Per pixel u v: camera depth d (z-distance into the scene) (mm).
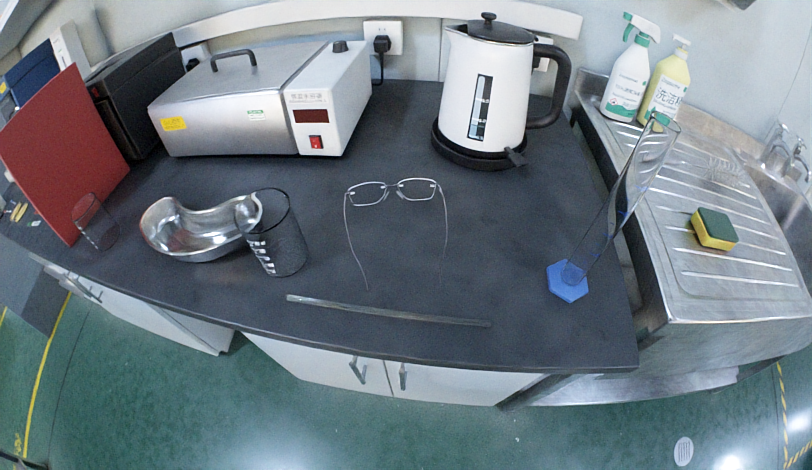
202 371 1096
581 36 558
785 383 822
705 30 410
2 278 678
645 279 371
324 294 379
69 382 925
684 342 368
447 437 989
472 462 929
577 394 878
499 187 492
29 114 240
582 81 635
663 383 857
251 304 368
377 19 604
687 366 475
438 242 426
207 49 664
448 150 514
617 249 1132
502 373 628
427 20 604
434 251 418
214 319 354
